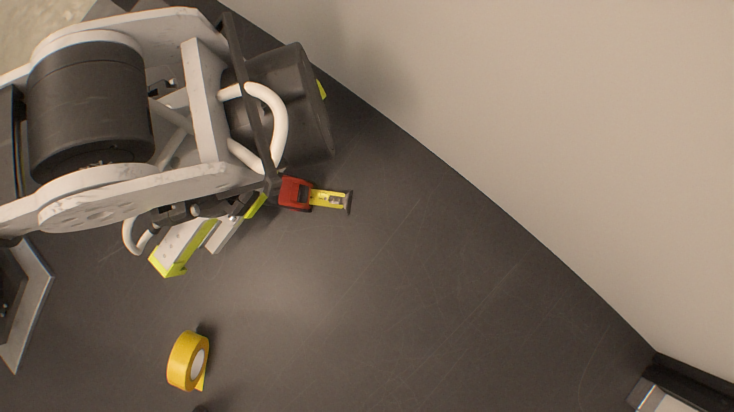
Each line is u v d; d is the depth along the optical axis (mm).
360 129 428
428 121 348
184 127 171
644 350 420
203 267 423
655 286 265
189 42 154
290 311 422
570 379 419
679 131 121
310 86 183
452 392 419
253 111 150
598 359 420
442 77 249
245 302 422
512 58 174
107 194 113
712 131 104
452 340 421
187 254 296
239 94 153
